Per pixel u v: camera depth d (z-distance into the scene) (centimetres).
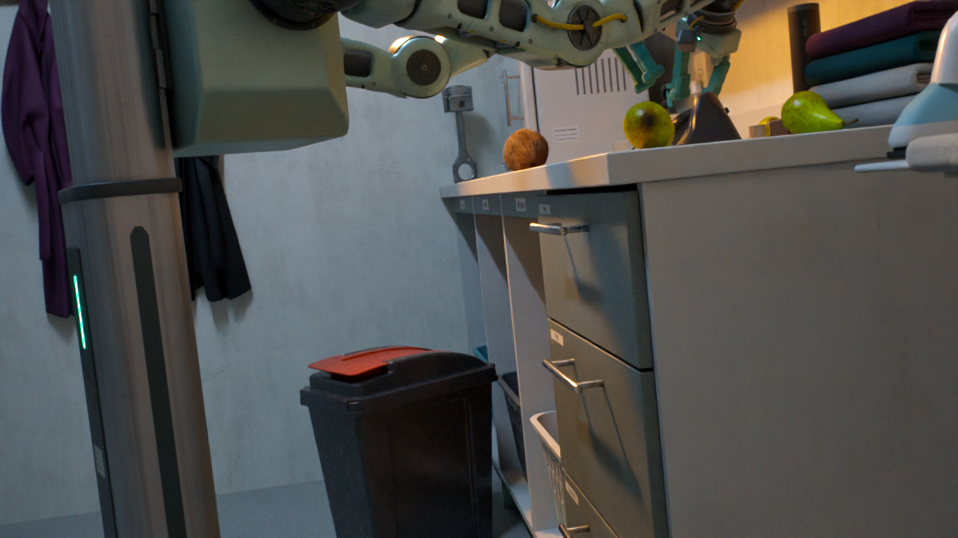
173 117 105.0
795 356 103.2
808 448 104.1
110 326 97.5
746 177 101.2
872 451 105.2
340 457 209.5
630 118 105.7
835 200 102.8
